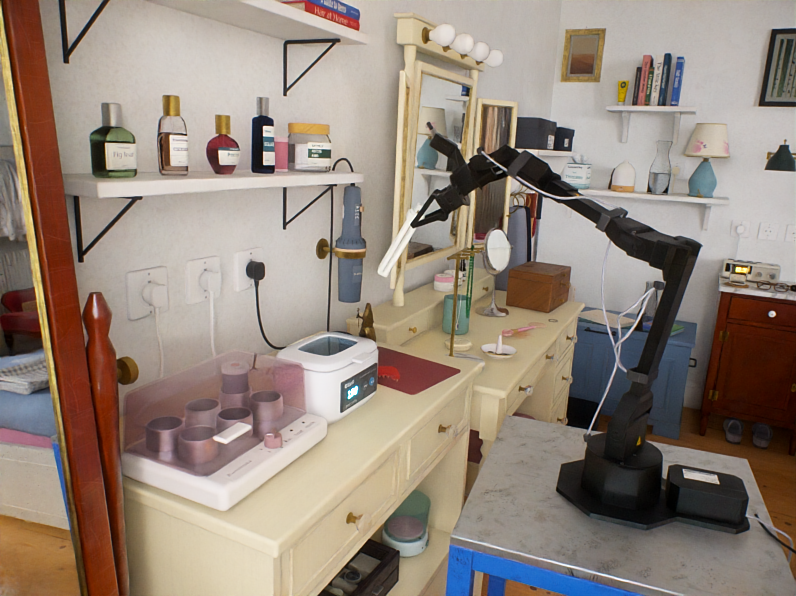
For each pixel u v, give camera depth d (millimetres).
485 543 916
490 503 1020
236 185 978
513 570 909
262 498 797
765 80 2873
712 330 3065
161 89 1011
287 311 1420
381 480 988
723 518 981
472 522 966
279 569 749
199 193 1120
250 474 788
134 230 1004
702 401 2933
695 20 2977
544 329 1907
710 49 2972
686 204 3145
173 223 1076
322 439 946
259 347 1345
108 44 913
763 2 2845
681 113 3020
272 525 743
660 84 2926
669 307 950
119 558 737
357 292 1478
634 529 968
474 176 1139
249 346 1314
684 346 2819
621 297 3374
